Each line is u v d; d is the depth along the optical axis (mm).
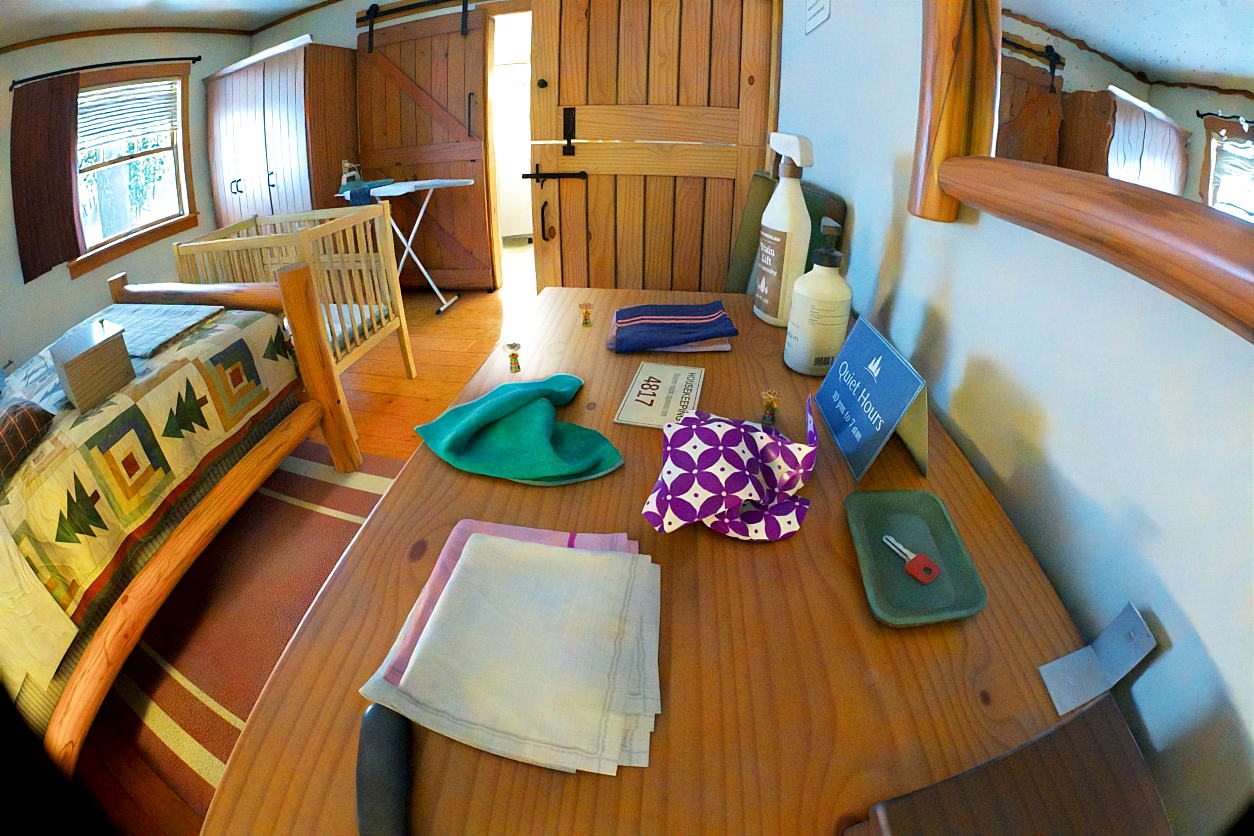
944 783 89
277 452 1070
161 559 557
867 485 357
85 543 344
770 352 591
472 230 3209
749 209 1384
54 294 1046
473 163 3017
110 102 1250
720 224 1639
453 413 422
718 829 125
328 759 121
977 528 298
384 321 1889
